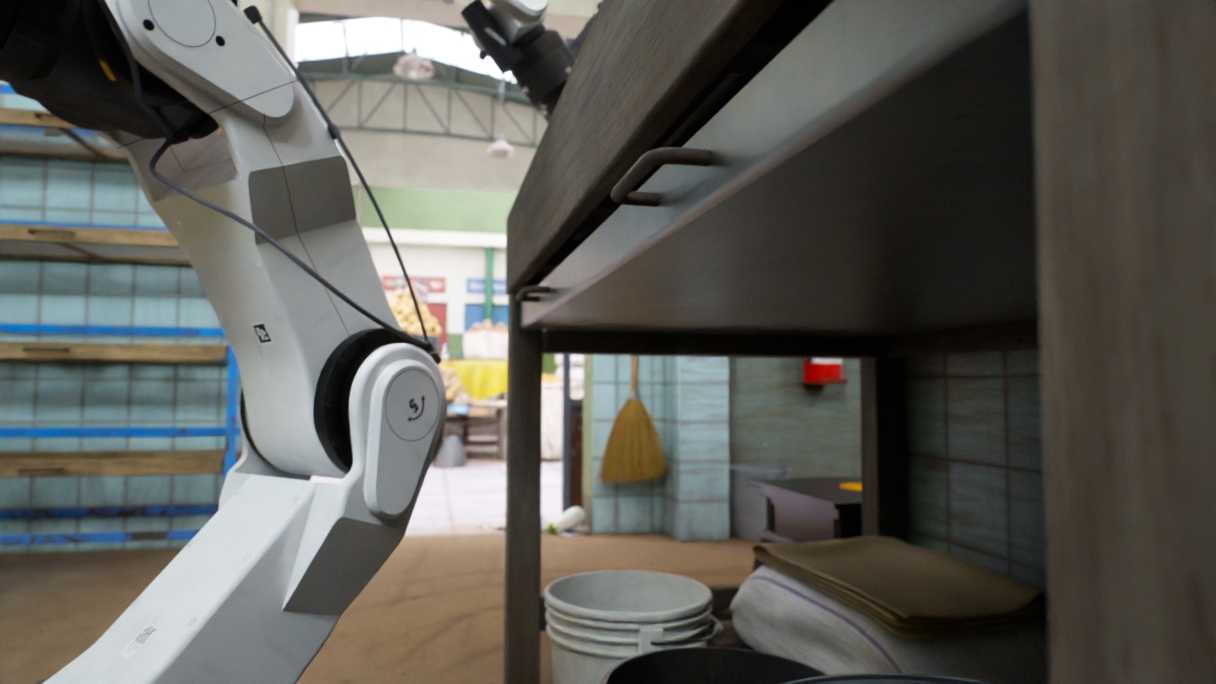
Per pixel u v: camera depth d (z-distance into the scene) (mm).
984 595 1037
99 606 2009
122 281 2742
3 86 2354
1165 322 147
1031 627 982
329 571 648
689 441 2927
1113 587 157
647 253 601
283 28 2902
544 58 1043
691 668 905
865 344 1486
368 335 693
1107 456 159
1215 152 138
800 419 3240
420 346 740
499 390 6333
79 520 2673
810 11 414
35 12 495
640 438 2995
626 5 555
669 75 450
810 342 1463
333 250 681
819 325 1260
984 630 954
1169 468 146
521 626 1354
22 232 2348
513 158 18803
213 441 2774
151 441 2733
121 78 534
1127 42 156
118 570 2403
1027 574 1215
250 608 606
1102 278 161
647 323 1240
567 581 1244
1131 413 154
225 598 589
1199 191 141
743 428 3187
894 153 344
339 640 1749
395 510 671
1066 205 171
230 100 570
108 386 2714
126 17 511
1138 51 154
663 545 2834
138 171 660
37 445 2659
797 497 1872
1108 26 161
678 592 1249
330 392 657
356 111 18106
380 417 660
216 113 569
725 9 364
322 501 649
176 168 686
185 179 670
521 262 1189
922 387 1482
